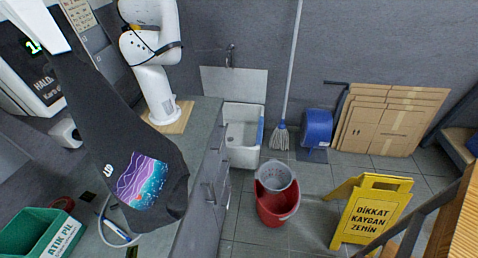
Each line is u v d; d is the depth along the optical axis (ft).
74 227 1.593
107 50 2.252
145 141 0.869
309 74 5.067
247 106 5.887
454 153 4.996
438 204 2.041
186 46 4.638
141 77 2.133
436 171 5.424
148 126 0.903
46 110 1.525
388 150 5.672
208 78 5.526
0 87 1.410
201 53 5.085
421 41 4.236
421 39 4.211
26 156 1.602
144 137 0.865
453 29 4.034
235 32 4.615
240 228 4.423
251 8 4.233
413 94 4.955
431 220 4.542
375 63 4.657
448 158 5.719
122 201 0.975
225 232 4.367
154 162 0.916
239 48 4.860
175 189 1.063
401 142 5.501
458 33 4.070
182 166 1.097
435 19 3.956
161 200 1.004
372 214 3.476
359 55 4.583
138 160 0.850
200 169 2.189
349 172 5.405
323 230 4.387
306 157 5.711
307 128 4.967
